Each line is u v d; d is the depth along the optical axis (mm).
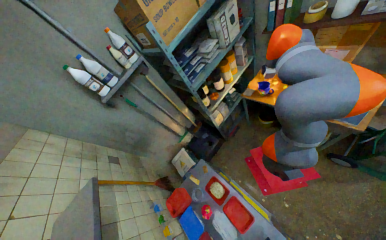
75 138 910
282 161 598
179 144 1833
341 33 728
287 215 1168
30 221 415
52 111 761
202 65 895
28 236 385
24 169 531
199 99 965
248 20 946
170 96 1307
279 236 647
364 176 1046
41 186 520
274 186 848
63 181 598
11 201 424
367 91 262
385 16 515
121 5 578
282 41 496
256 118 1787
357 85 269
